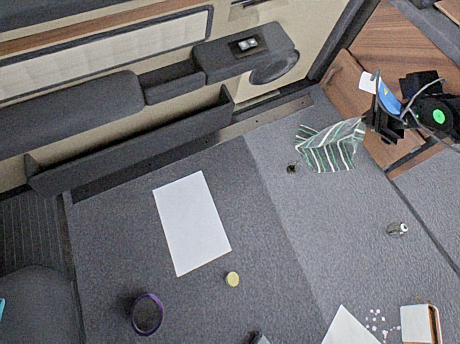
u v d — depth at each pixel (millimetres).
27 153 777
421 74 693
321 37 978
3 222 836
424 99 661
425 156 847
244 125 1069
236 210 909
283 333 752
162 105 883
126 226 867
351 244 874
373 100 800
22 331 429
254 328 754
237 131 1054
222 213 902
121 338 729
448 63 725
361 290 812
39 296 459
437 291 821
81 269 803
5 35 501
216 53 716
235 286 801
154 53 686
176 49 713
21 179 866
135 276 801
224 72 696
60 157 864
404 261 857
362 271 838
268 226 889
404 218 924
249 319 764
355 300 799
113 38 599
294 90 1160
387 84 899
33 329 432
